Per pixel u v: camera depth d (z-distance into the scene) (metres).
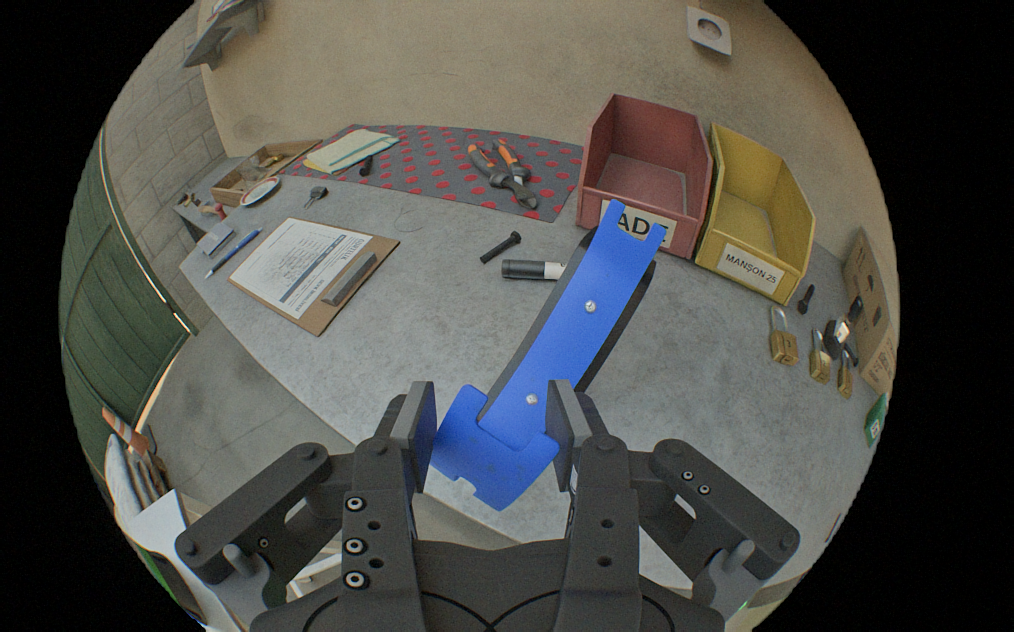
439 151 0.590
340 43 0.594
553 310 0.202
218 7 0.439
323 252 0.429
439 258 0.398
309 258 0.425
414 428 0.090
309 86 0.754
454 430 0.106
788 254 0.295
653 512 0.070
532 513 0.217
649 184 0.455
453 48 0.522
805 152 0.280
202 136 1.143
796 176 0.329
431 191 0.495
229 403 1.248
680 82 0.370
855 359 0.200
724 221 0.391
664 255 0.367
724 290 0.324
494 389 0.208
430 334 0.331
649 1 0.274
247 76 0.807
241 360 1.404
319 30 0.570
